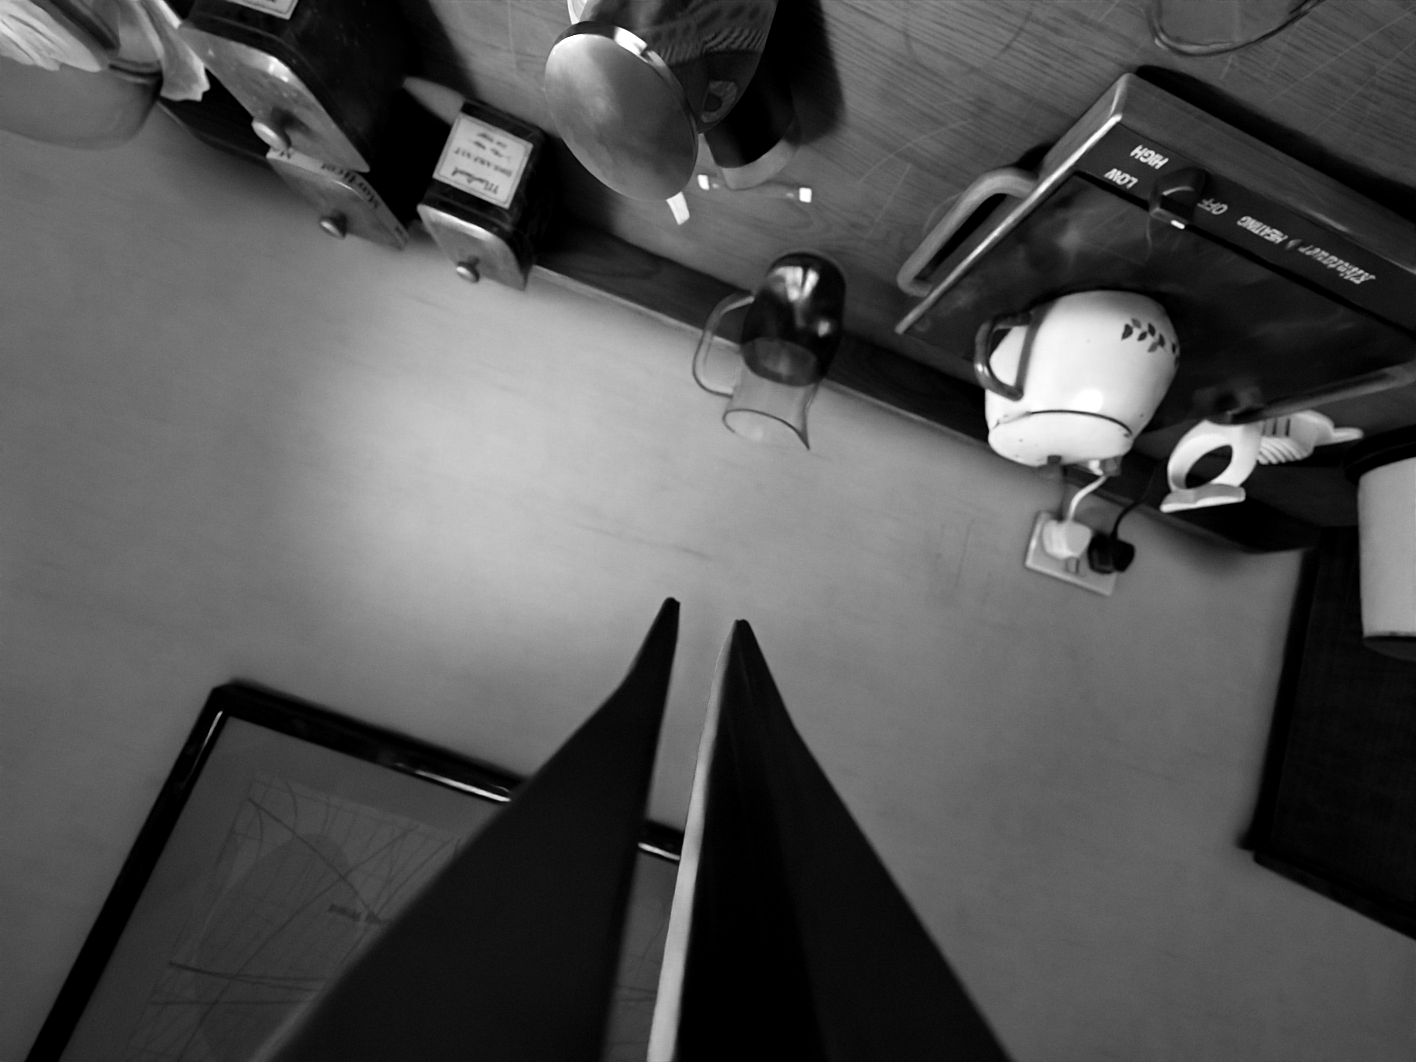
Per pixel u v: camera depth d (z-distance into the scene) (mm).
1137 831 654
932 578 631
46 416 496
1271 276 316
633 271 554
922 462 639
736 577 593
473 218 422
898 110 330
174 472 510
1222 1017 656
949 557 637
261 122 341
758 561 598
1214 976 658
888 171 374
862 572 617
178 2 431
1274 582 712
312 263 542
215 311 525
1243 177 273
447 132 480
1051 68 282
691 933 68
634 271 554
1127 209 303
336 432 536
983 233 369
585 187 494
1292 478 592
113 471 502
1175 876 658
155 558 503
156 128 527
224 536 514
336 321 543
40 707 481
